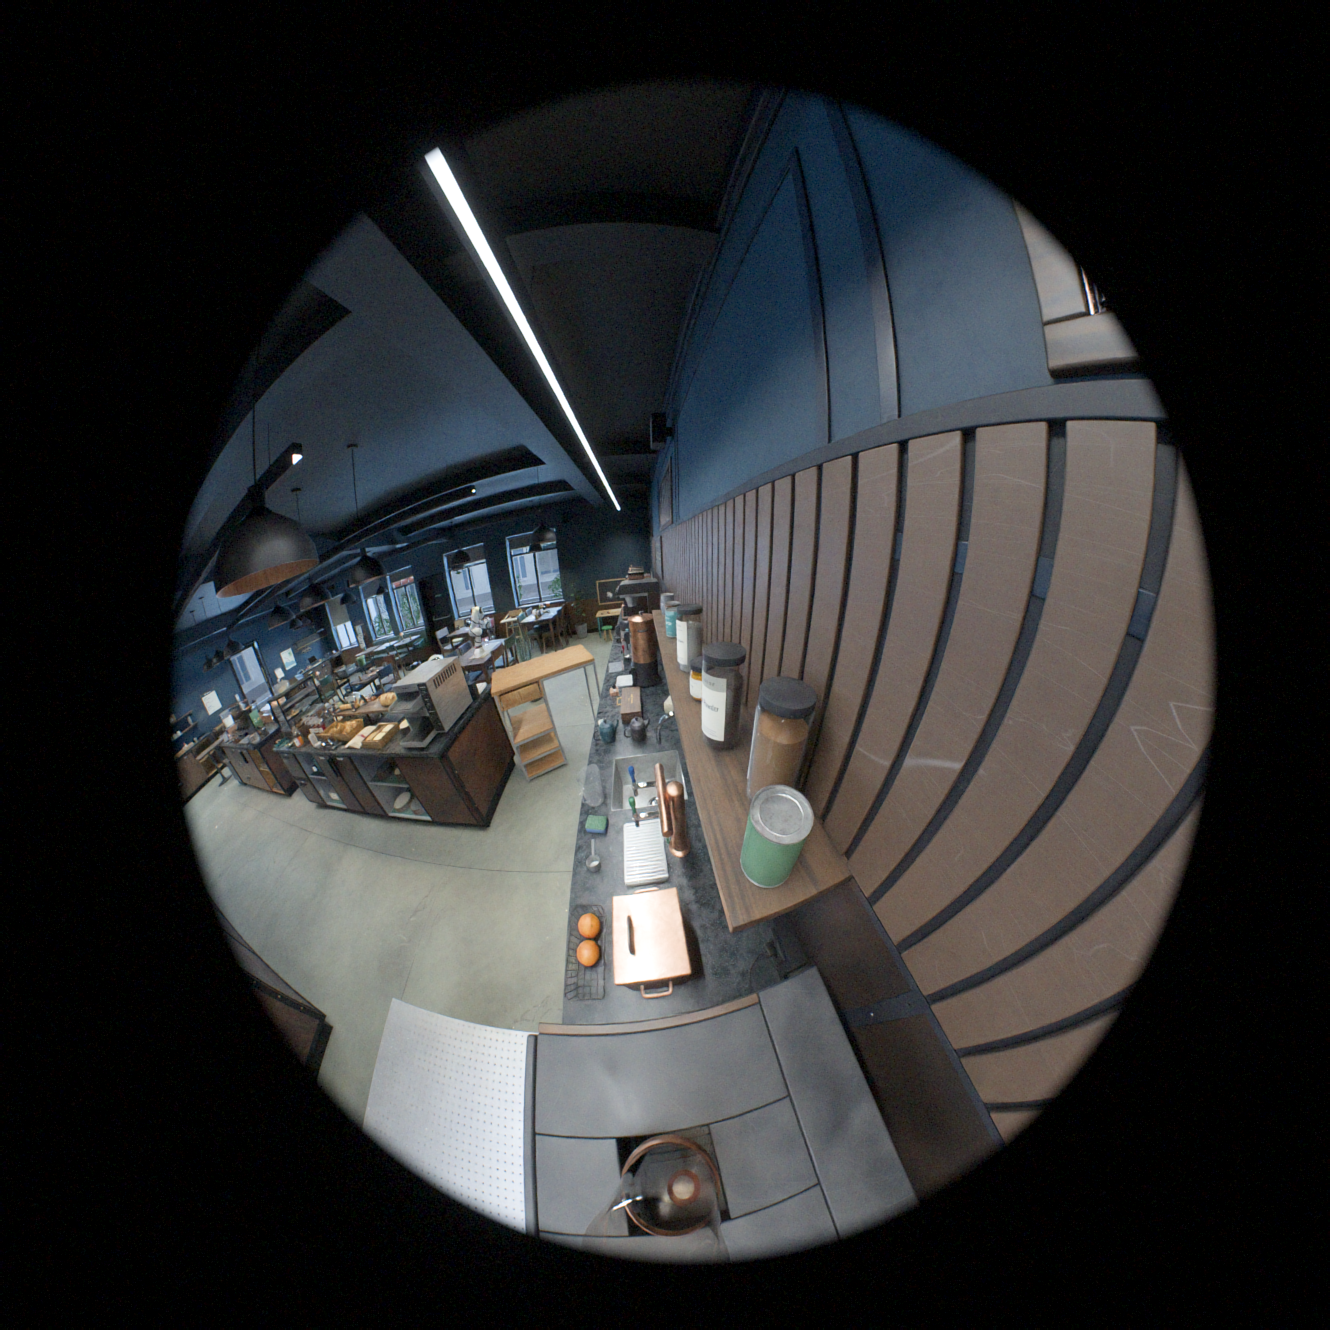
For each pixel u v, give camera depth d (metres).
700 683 0.716
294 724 0.839
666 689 2.045
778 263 0.212
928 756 0.195
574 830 1.846
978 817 0.133
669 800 0.783
